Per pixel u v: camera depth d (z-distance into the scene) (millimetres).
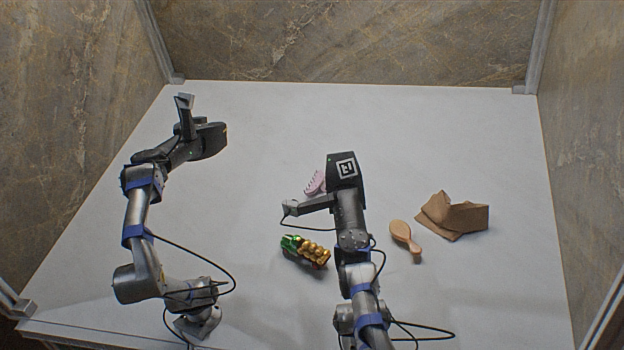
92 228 1555
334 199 1098
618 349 865
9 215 1356
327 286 1309
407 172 1565
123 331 1286
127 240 878
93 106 1659
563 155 1332
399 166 1588
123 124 1824
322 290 1302
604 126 1022
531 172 1505
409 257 1342
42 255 1482
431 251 1348
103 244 1503
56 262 1475
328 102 1868
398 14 1696
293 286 1321
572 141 1253
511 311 1200
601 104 1049
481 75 1791
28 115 1398
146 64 1943
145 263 859
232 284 1348
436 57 1779
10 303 1328
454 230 1367
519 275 1266
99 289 1388
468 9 1633
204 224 1512
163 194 1624
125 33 1801
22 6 1354
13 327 2198
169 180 1668
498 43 1693
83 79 1604
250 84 2013
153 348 1245
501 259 1305
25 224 1412
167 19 1904
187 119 1130
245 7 1799
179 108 1050
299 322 1245
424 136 1673
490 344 1150
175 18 1893
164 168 1090
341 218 1050
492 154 1577
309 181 1588
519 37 1663
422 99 1814
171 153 1112
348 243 991
